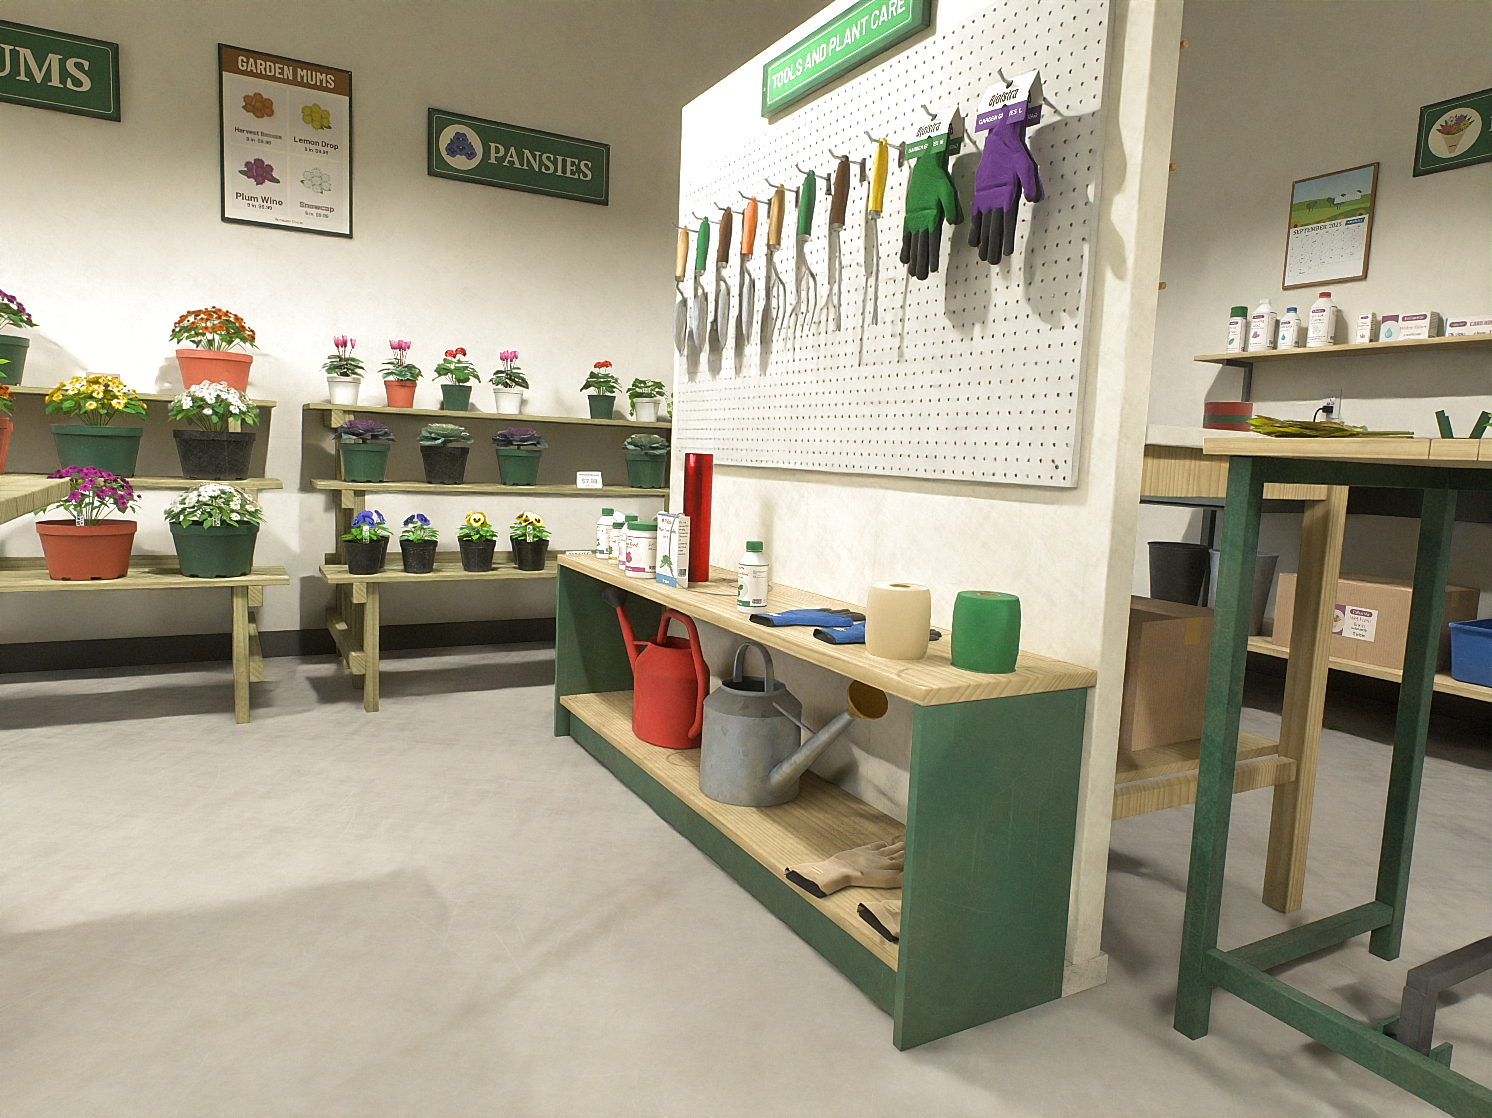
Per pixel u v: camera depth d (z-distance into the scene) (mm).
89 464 2725
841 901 1524
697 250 2436
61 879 1739
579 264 3917
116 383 2779
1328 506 1723
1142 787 1593
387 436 3162
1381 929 1651
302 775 2321
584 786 2327
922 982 1340
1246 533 1308
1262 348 3802
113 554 2541
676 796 2088
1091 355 1443
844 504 2022
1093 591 1447
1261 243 3953
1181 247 4282
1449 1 3338
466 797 2223
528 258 3815
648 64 3958
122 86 3117
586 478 3487
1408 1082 1138
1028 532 1562
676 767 2135
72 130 3068
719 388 2485
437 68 3570
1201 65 4180
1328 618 1756
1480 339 3100
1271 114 3907
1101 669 1443
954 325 1711
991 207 1507
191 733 2607
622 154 3950
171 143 3199
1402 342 3304
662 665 2269
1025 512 1567
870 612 1465
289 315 3429
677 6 3988
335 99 3403
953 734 1313
